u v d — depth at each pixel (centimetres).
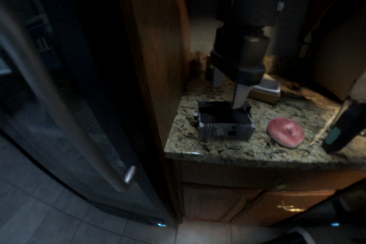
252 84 17.4
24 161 130.9
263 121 31.9
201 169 32.1
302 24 47.6
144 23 13.9
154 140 24.7
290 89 47.7
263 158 23.1
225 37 17.6
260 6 11.4
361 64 29.4
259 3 11.2
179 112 37.2
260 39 14.6
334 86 39.6
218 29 18.6
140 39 13.5
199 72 68.0
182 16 36.7
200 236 78.1
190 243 75.1
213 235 77.9
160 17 18.6
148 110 19.9
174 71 31.7
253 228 78.4
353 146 22.5
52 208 90.2
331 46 39.1
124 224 85.0
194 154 25.2
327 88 43.1
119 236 78.5
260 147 25.2
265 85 44.3
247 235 75.5
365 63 28.5
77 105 42.8
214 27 57.5
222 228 80.8
